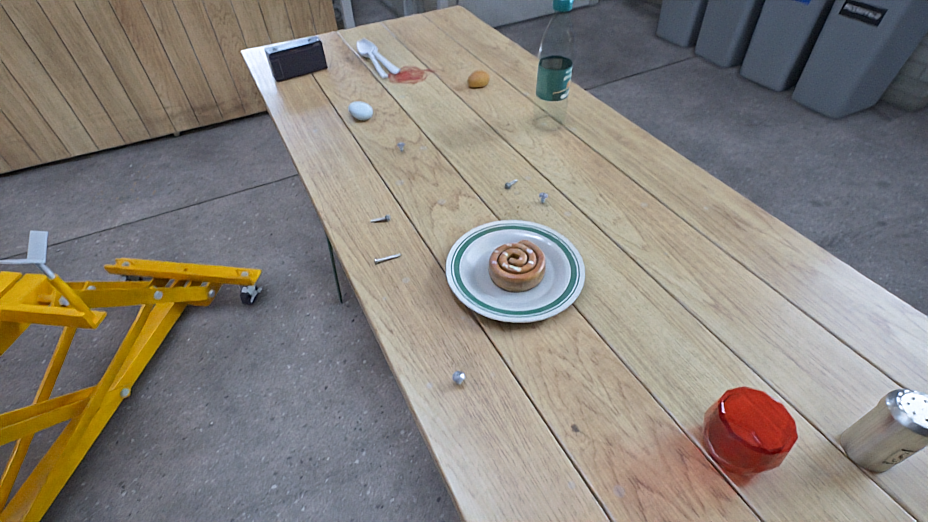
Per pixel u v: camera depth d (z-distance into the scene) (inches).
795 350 22.33
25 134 81.20
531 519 17.69
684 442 19.51
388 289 25.44
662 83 102.39
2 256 71.01
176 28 81.15
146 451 50.51
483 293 24.65
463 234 28.22
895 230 70.20
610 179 31.48
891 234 69.67
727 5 100.52
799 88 93.92
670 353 22.35
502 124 36.48
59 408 45.34
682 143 86.87
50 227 75.18
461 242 26.79
